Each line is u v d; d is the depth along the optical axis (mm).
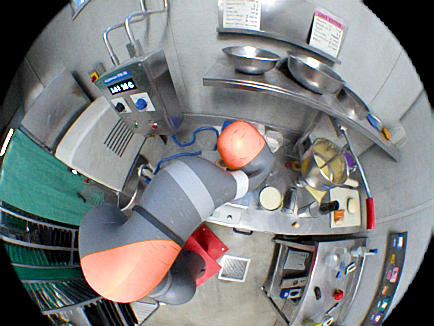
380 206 354
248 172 304
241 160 286
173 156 821
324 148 476
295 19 168
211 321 862
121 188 698
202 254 734
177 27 303
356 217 542
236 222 609
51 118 307
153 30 300
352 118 281
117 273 89
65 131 479
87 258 84
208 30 321
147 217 146
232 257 1278
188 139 894
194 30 323
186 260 596
